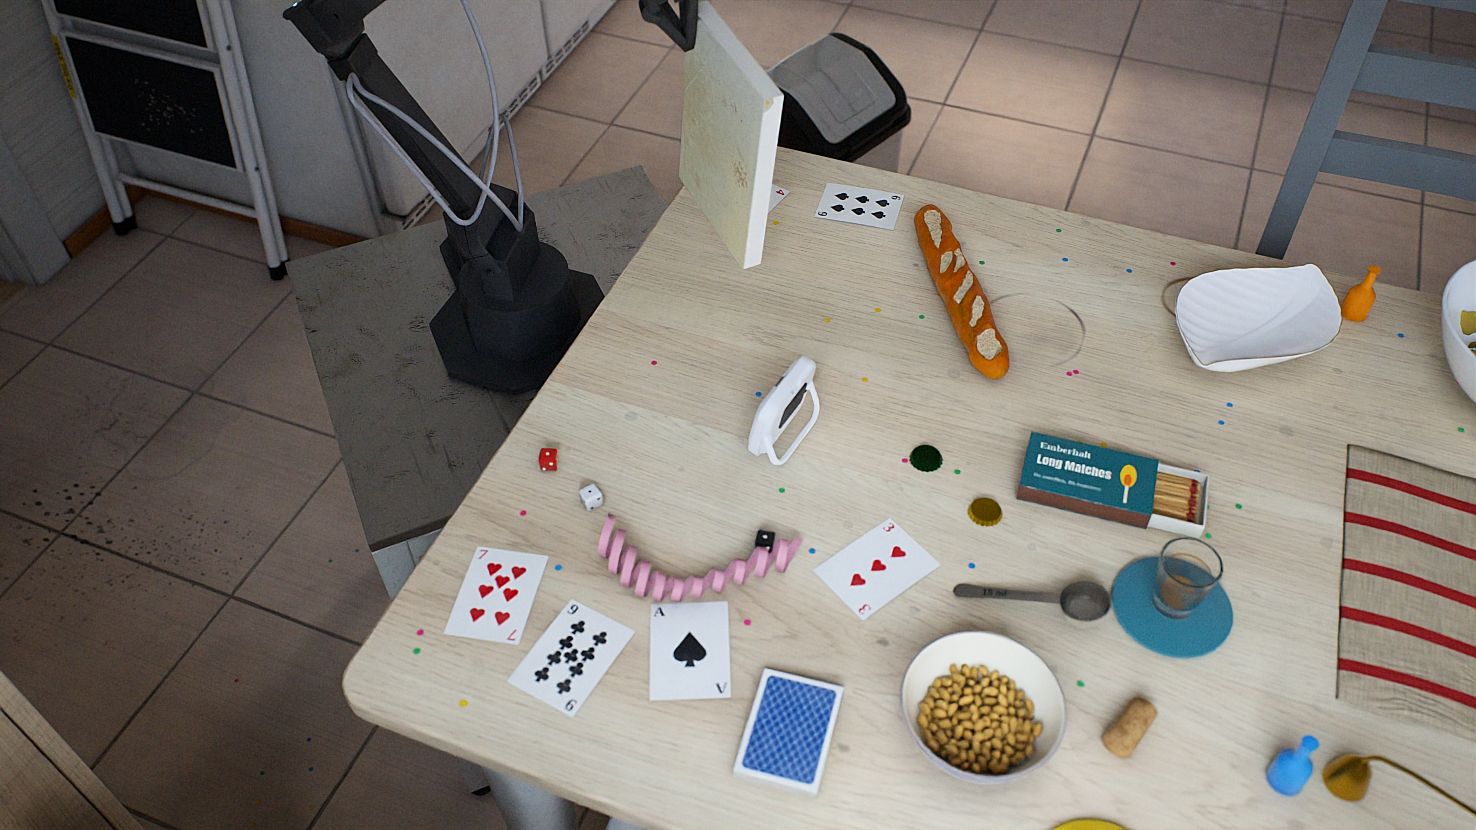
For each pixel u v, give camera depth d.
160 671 1.815
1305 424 1.126
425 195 2.459
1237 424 1.127
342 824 1.652
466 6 1.126
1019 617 0.991
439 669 0.967
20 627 1.869
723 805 0.888
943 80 2.829
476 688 0.955
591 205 1.589
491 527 1.060
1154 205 2.512
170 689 1.794
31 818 1.044
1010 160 2.621
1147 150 2.637
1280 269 1.211
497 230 1.338
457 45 2.362
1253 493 1.073
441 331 1.422
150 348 2.272
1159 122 2.706
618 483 1.091
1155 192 2.540
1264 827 0.872
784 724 0.919
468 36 2.390
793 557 1.034
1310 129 1.483
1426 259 2.388
